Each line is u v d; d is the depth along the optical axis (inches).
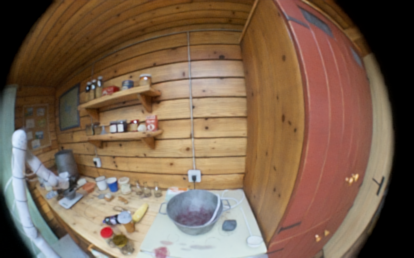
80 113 35.57
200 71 29.12
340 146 8.28
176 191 28.47
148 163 35.90
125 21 18.65
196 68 29.04
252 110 25.48
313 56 6.84
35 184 19.60
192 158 34.24
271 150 17.53
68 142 39.88
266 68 15.83
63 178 17.38
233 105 30.11
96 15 11.16
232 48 26.72
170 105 31.74
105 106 33.74
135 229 19.96
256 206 21.87
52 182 12.13
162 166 35.57
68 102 35.06
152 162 35.67
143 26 23.37
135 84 31.38
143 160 35.89
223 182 34.67
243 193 29.33
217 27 25.45
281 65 11.54
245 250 13.19
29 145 19.26
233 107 30.22
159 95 31.47
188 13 20.56
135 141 34.96
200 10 19.50
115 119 34.21
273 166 16.67
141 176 37.22
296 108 10.53
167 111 32.14
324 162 9.14
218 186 35.09
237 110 30.26
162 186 37.07
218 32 25.87
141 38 27.97
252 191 25.39
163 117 32.57
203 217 22.42
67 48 16.08
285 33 7.99
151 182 37.24
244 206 24.53
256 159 24.17
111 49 29.28
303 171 9.63
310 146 9.04
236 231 17.77
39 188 19.24
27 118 16.76
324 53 6.20
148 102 30.19
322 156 9.00
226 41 26.36
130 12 15.74
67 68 26.90
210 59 28.39
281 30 8.39
